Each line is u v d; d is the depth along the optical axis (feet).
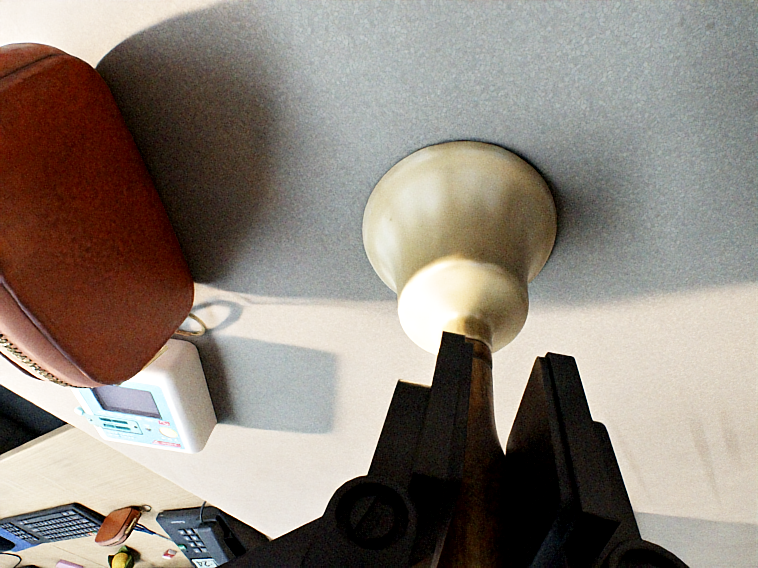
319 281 0.668
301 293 0.688
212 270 0.675
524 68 0.447
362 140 0.516
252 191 0.576
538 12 0.414
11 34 0.472
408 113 0.490
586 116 0.472
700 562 1.253
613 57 0.432
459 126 0.494
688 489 0.978
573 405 0.233
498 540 0.246
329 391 0.853
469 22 0.425
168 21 0.450
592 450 0.205
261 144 0.531
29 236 0.387
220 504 1.288
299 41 0.452
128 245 0.513
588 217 0.552
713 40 0.413
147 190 0.547
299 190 0.568
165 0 0.438
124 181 0.504
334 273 0.655
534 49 0.435
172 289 0.604
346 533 0.172
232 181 0.569
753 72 0.426
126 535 3.067
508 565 0.238
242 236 0.626
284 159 0.541
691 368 0.715
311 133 0.516
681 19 0.405
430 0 0.416
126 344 0.516
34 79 0.389
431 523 0.191
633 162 0.500
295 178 0.557
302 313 0.718
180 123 0.523
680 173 0.502
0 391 6.913
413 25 0.432
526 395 0.294
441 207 0.478
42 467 2.921
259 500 1.238
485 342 0.401
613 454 0.238
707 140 0.475
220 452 1.068
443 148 0.499
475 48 0.440
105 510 3.343
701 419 0.803
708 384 0.738
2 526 3.750
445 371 0.250
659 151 0.488
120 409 0.822
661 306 0.635
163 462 1.138
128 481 2.923
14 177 0.371
